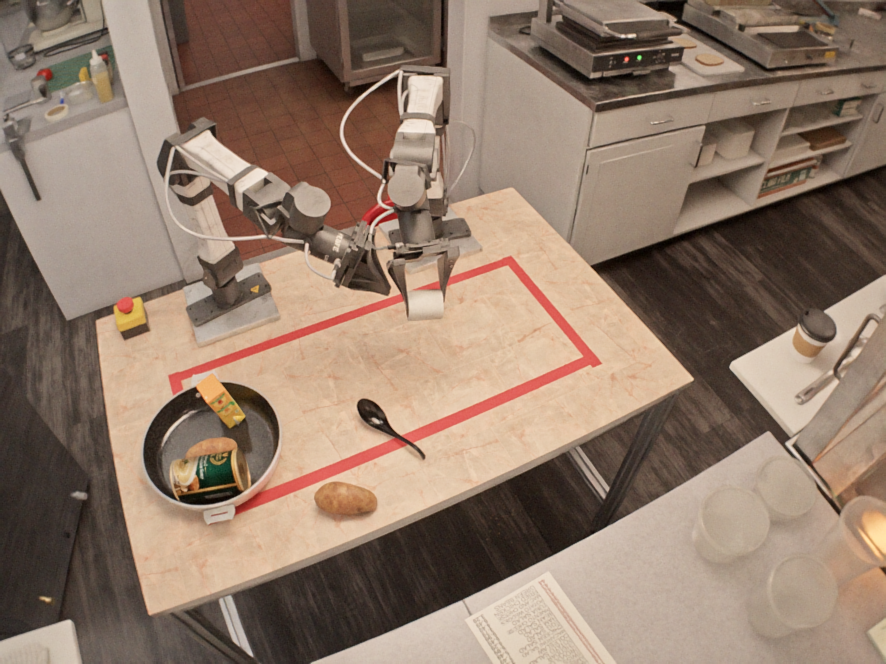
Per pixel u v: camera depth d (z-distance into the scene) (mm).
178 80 3856
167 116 2045
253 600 1688
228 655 1216
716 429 2130
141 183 2208
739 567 889
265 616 1657
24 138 1821
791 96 2364
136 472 1077
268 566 971
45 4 2232
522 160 2468
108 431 2066
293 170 3191
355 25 3814
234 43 4491
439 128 1244
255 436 1140
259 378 1240
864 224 3039
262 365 1264
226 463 997
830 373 1137
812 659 770
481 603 862
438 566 1791
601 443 2094
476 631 831
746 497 976
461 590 1739
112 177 2124
